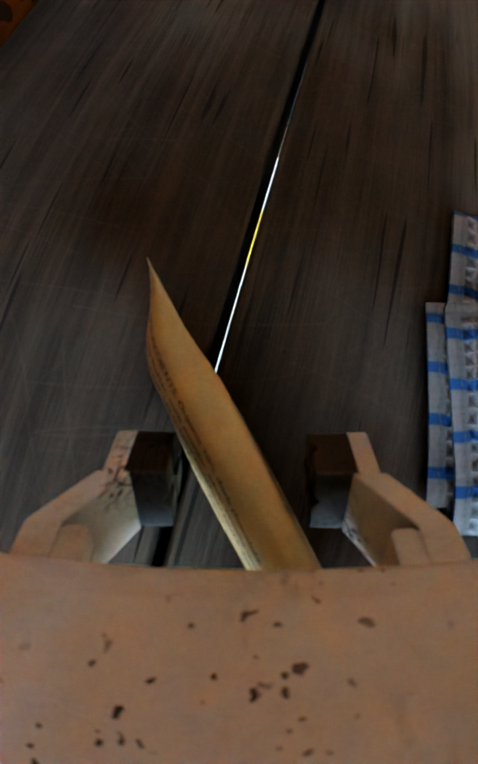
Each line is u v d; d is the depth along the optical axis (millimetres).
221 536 146
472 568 59
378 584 57
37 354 161
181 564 144
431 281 167
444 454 145
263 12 205
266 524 90
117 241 171
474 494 136
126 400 157
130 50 198
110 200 176
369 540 91
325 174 178
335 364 159
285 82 191
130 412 156
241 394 157
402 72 194
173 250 170
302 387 158
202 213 174
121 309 165
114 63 196
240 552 103
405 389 157
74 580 58
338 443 100
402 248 170
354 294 166
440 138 184
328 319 163
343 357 160
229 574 60
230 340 162
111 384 158
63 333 163
